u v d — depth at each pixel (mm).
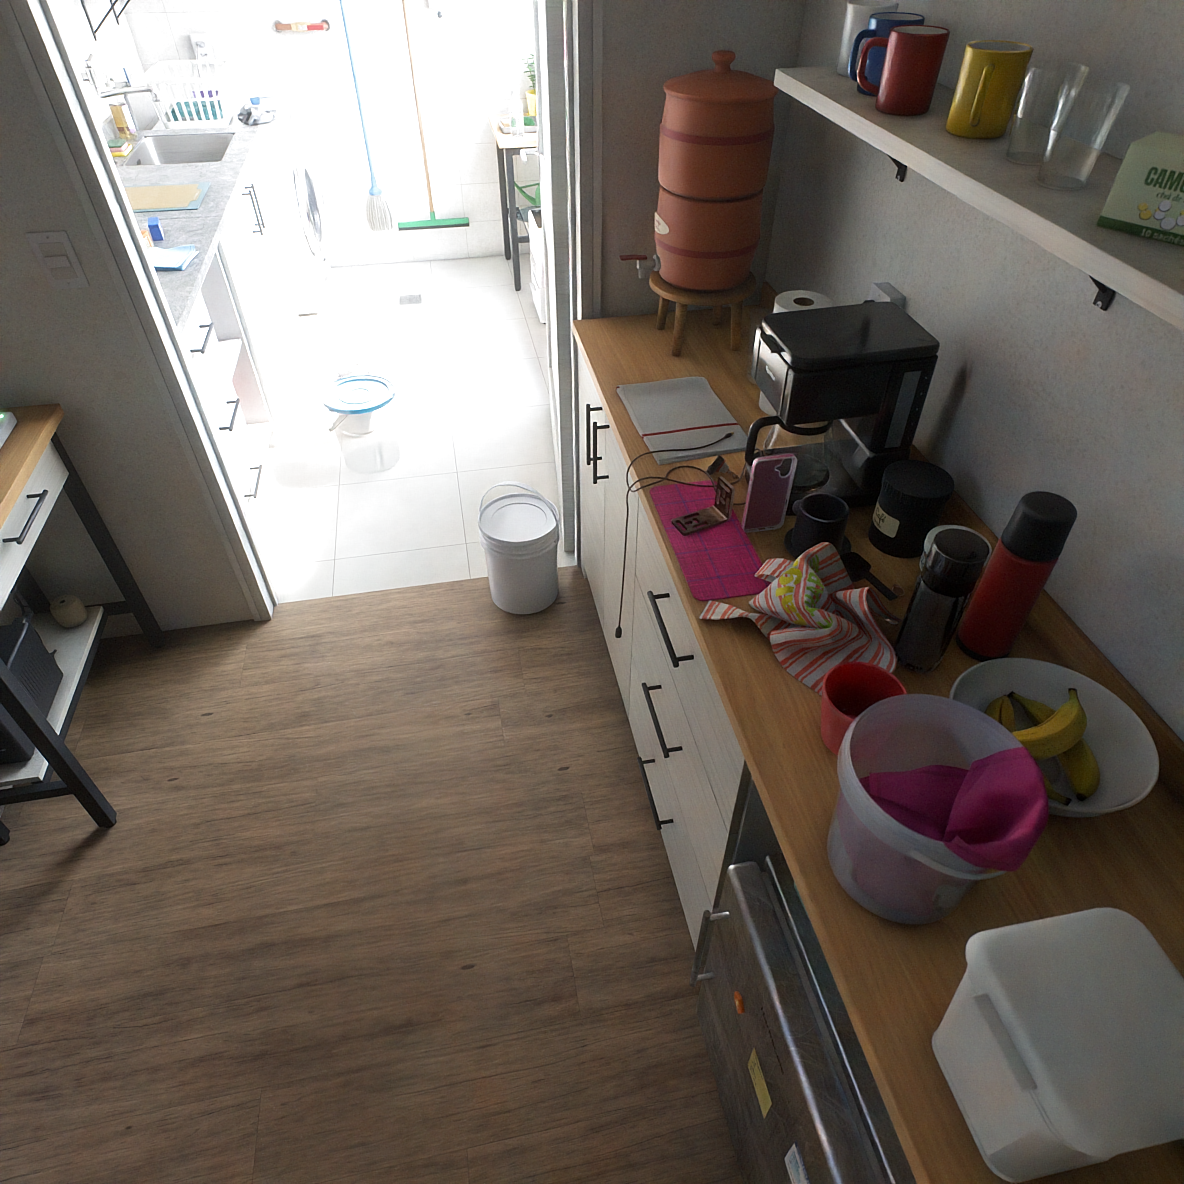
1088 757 996
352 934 1802
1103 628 1119
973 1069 723
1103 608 1114
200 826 2001
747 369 1861
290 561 2743
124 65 3652
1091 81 1022
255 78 4006
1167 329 960
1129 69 967
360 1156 1499
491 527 2397
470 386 3638
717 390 1789
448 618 2540
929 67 1108
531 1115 1546
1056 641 1193
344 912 1839
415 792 2072
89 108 1637
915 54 1097
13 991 1716
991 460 1305
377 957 1764
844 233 1672
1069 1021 634
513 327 4086
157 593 2401
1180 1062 614
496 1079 1591
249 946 1783
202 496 2213
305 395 3576
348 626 2514
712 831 1409
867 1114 1002
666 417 1693
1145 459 1014
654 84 1753
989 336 1271
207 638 2476
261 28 3881
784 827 989
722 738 1267
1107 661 1111
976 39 1216
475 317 4172
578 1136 1521
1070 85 1055
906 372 1277
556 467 3068
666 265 1797
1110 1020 635
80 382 1944
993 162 983
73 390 1953
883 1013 833
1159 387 981
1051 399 1158
